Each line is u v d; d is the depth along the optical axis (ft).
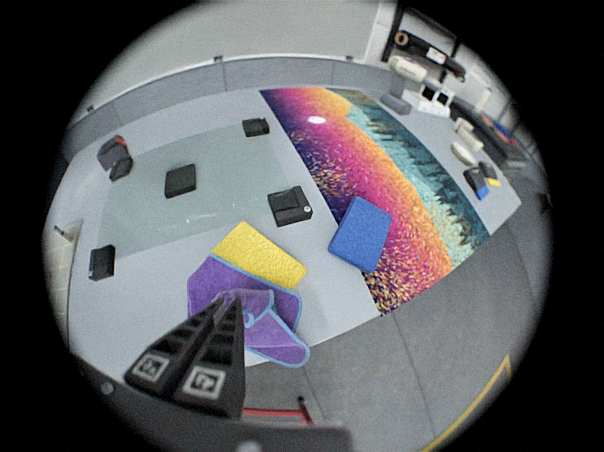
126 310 0.655
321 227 0.973
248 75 1.638
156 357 0.199
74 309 0.561
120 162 1.012
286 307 0.739
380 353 3.250
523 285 4.283
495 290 4.091
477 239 1.072
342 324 0.763
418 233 1.019
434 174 1.336
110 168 1.062
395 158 1.338
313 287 0.829
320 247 0.921
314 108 1.580
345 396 2.808
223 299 0.440
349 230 0.902
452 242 1.023
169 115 1.441
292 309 0.753
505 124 3.615
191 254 0.836
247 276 0.750
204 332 0.309
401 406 2.660
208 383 0.179
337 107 1.653
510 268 4.587
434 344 3.336
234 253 0.801
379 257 0.855
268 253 0.817
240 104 1.543
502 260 4.706
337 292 0.828
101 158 0.937
